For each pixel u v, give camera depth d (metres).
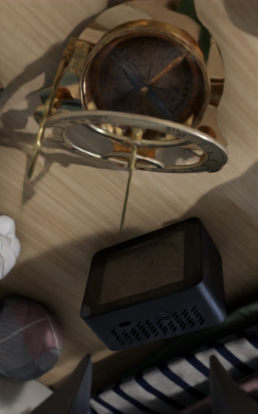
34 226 0.365
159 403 0.432
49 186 0.340
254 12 0.254
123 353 0.457
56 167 0.329
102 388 0.488
